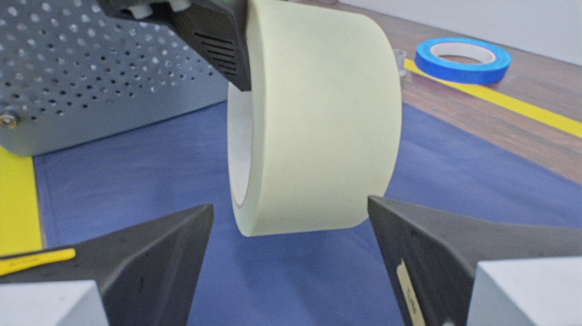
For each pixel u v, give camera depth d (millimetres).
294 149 97
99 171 273
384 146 107
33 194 254
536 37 444
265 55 94
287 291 184
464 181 252
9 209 242
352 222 131
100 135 303
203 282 190
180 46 286
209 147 296
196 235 86
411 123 318
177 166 275
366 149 105
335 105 99
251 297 182
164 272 64
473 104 347
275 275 192
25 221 232
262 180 98
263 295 183
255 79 101
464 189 245
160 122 332
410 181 253
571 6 401
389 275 84
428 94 367
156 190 253
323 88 98
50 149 288
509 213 225
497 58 396
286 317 173
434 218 69
